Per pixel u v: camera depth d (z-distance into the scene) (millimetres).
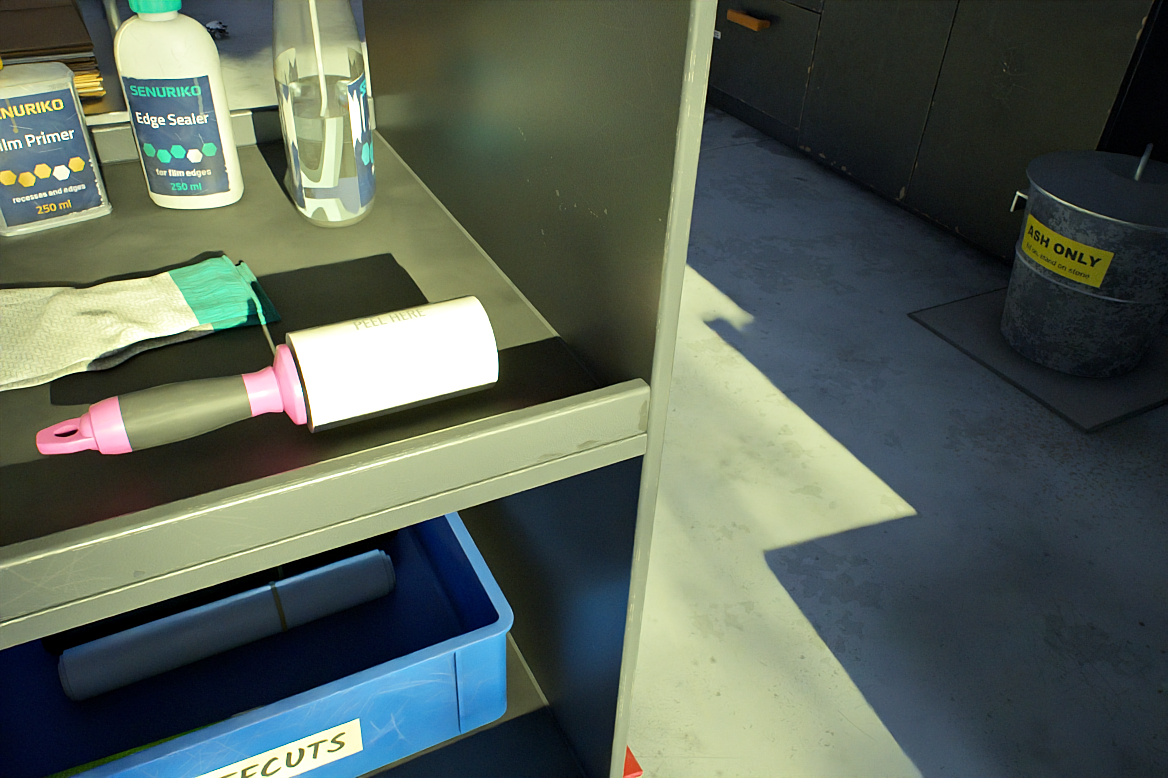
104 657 723
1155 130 1561
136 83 608
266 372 437
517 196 552
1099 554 1116
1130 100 1483
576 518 593
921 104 1821
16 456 434
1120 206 1272
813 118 2113
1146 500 1202
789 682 944
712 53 2402
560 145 480
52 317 518
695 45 355
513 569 757
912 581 1068
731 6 2285
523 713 748
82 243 615
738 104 2386
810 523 1142
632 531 516
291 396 430
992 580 1074
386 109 771
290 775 654
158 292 543
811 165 2150
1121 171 1336
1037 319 1426
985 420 1336
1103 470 1251
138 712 730
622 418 453
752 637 991
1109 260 1300
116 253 606
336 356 433
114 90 1903
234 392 427
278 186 705
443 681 677
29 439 445
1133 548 1127
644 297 436
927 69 1787
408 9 654
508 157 550
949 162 1793
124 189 690
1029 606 1043
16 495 412
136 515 363
